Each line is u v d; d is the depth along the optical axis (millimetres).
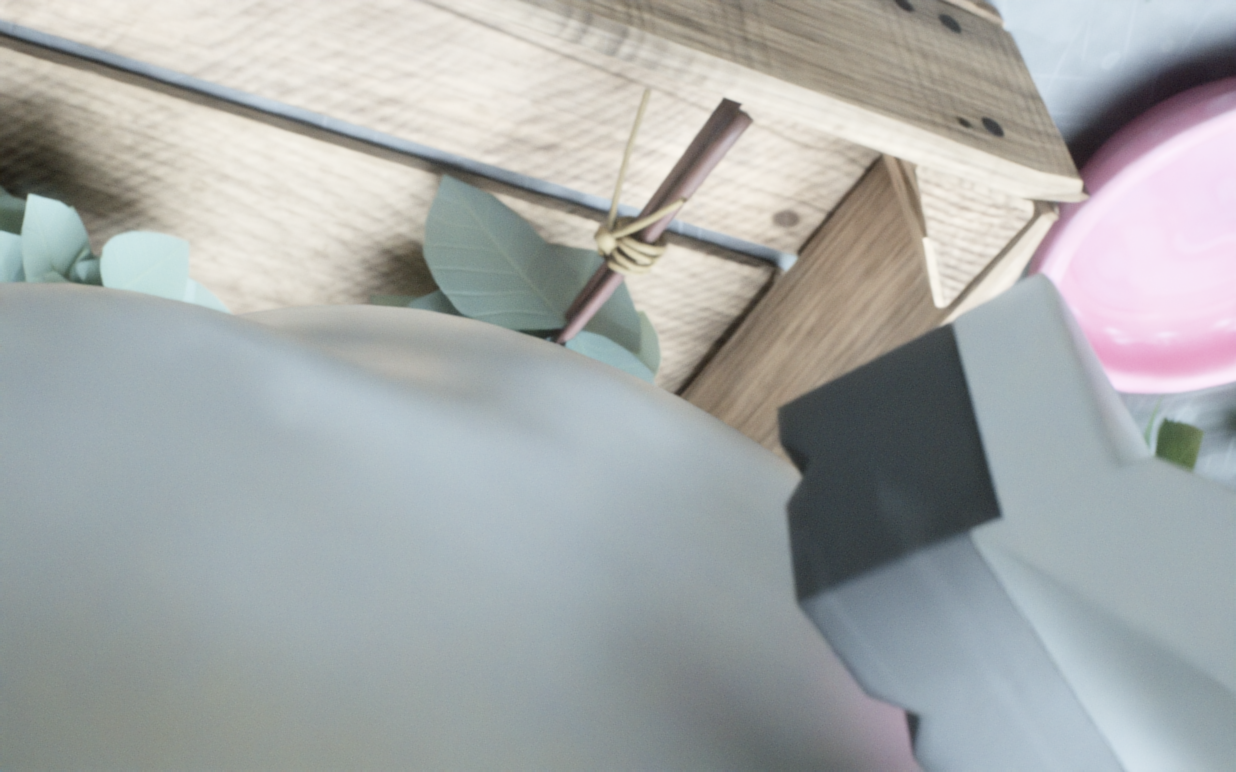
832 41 351
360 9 374
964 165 353
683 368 498
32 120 385
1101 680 63
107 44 371
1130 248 486
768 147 429
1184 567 55
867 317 424
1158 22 428
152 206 411
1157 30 430
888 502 68
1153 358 509
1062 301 74
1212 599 53
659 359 435
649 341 440
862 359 422
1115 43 431
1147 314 511
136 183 405
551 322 404
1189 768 62
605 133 416
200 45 375
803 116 333
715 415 481
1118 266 491
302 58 382
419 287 450
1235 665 51
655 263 388
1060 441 64
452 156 425
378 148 416
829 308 441
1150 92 448
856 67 348
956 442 68
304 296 445
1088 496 61
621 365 419
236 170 407
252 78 385
